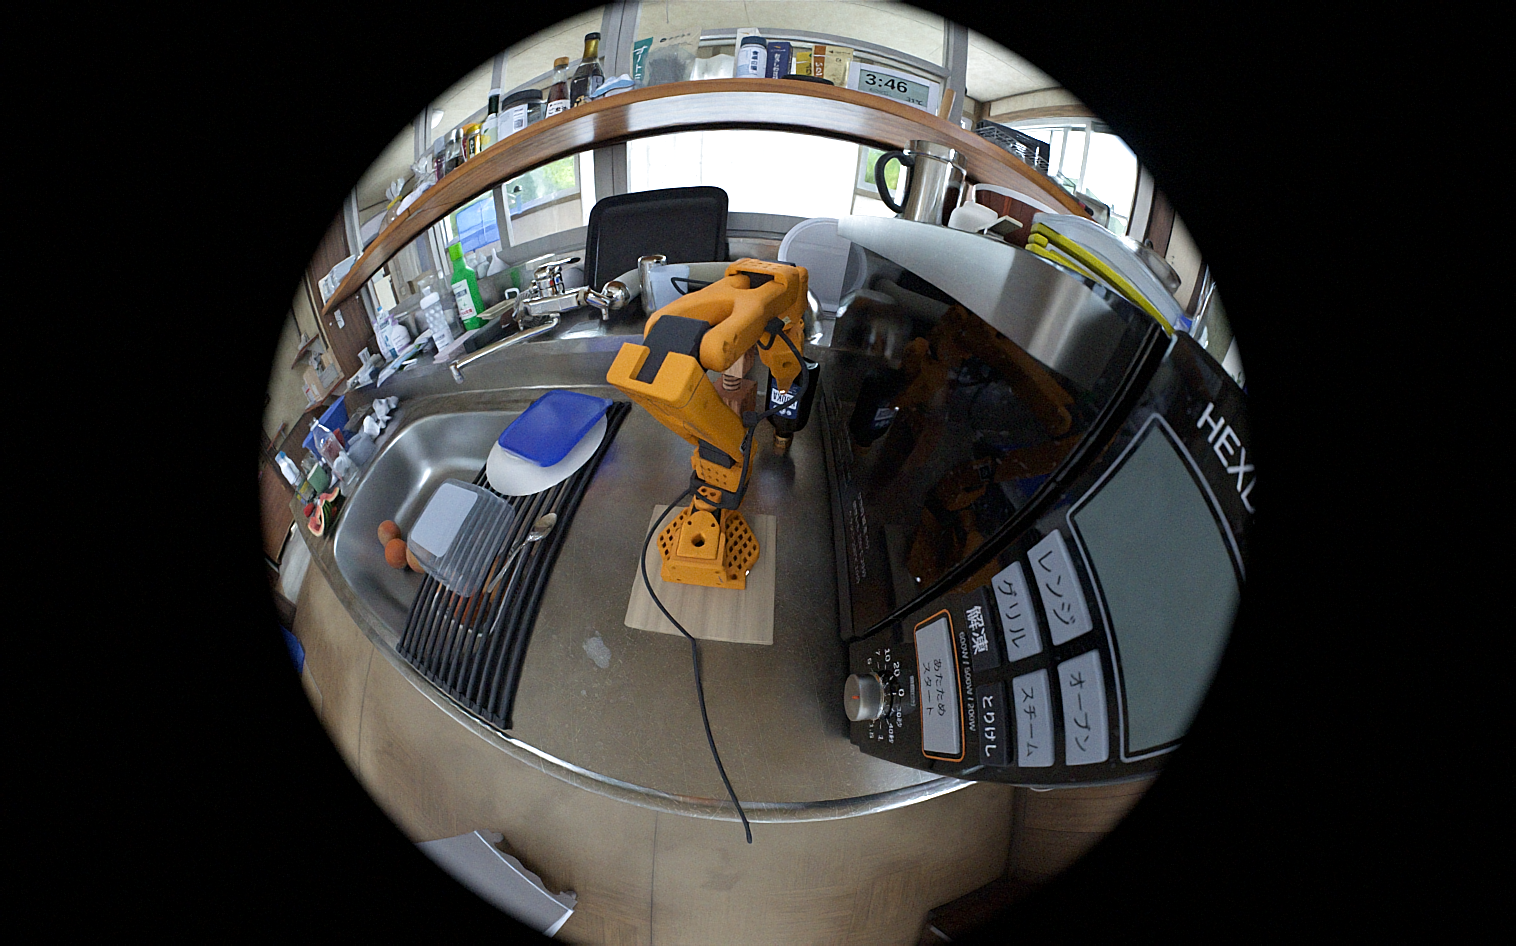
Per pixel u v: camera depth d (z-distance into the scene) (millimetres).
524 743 165
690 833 518
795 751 203
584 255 538
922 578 149
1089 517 53
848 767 190
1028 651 65
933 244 87
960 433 127
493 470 359
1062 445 65
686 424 186
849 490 305
